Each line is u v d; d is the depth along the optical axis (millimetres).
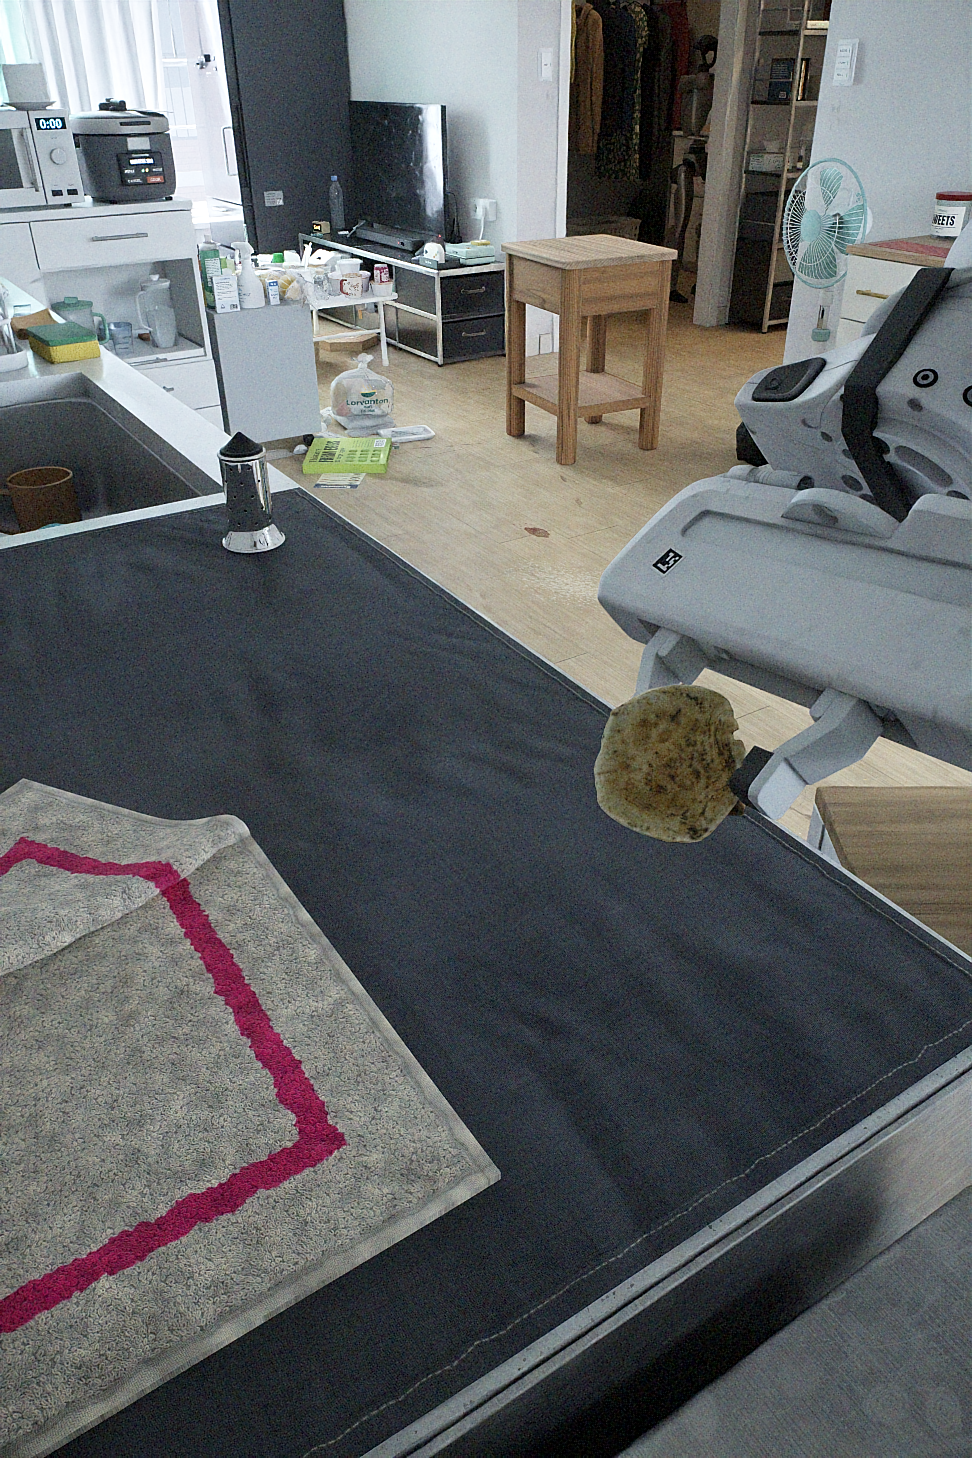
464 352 4969
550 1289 347
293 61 5425
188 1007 447
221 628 757
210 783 593
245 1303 340
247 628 756
